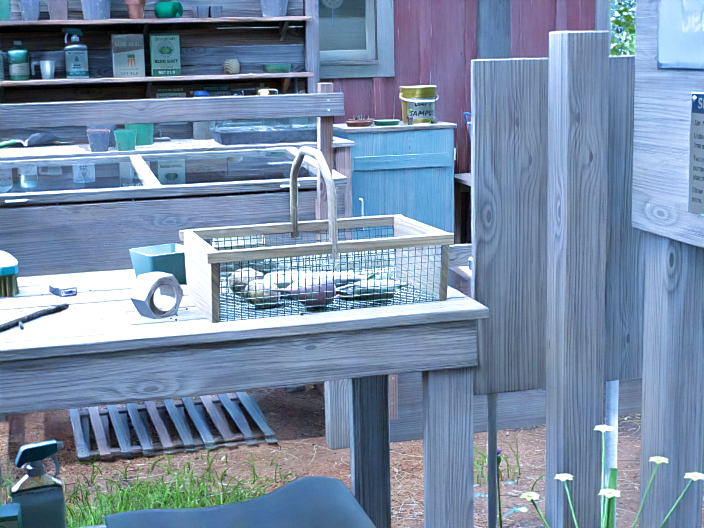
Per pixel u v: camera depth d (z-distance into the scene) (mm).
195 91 5815
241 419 4116
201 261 2080
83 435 3984
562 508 2382
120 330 1996
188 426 4112
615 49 12778
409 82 6298
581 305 2309
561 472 2372
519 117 2301
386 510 2750
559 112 2260
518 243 2348
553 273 2340
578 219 2274
